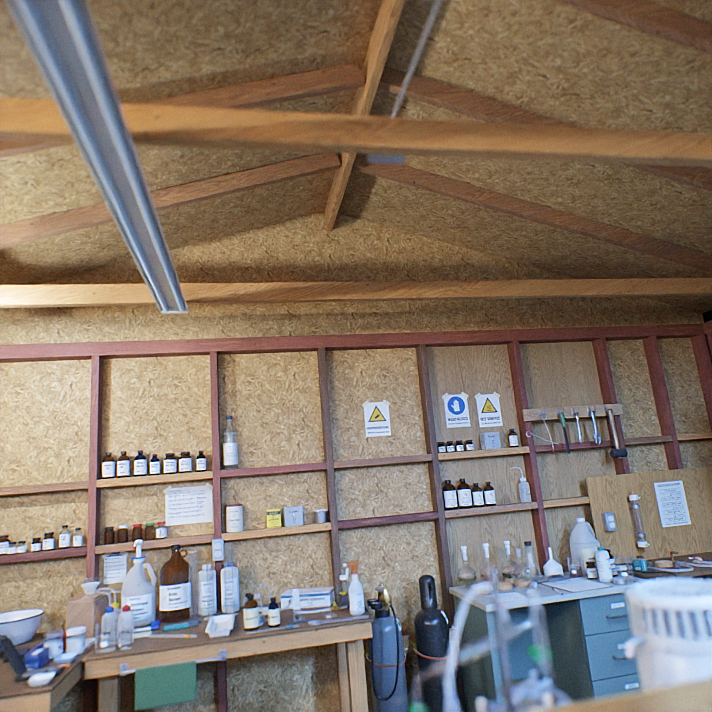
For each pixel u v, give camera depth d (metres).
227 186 2.704
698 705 0.955
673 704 0.947
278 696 2.832
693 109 2.223
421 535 3.161
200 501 2.978
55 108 1.311
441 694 2.702
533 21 1.988
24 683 1.868
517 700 1.044
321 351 3.212
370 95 2.300
